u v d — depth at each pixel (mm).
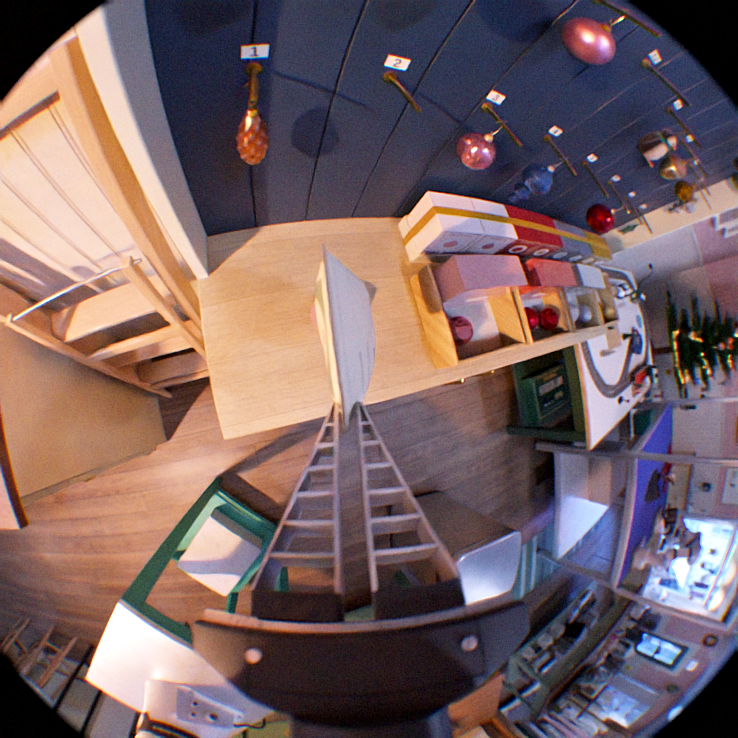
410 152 324
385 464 139
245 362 420
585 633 2102
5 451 175
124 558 838
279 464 1163
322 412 452
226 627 64
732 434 1118
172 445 1016
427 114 245
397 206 480
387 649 62
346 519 1232
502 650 57
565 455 1440
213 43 86
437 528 952
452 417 1449
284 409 434
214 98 153
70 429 405
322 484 1214
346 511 1235
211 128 192
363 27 108
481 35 109
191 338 576
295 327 449
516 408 1608
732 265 870
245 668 52
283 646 61
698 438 1624
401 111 238
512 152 322
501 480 1536
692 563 543
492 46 122
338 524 113
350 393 175
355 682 52
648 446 963
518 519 1574
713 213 236
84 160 142
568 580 1812
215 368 404
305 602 80
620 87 110
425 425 1395
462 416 1470
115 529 850
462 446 1457
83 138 89
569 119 215
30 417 268
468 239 459
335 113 228
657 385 2160
